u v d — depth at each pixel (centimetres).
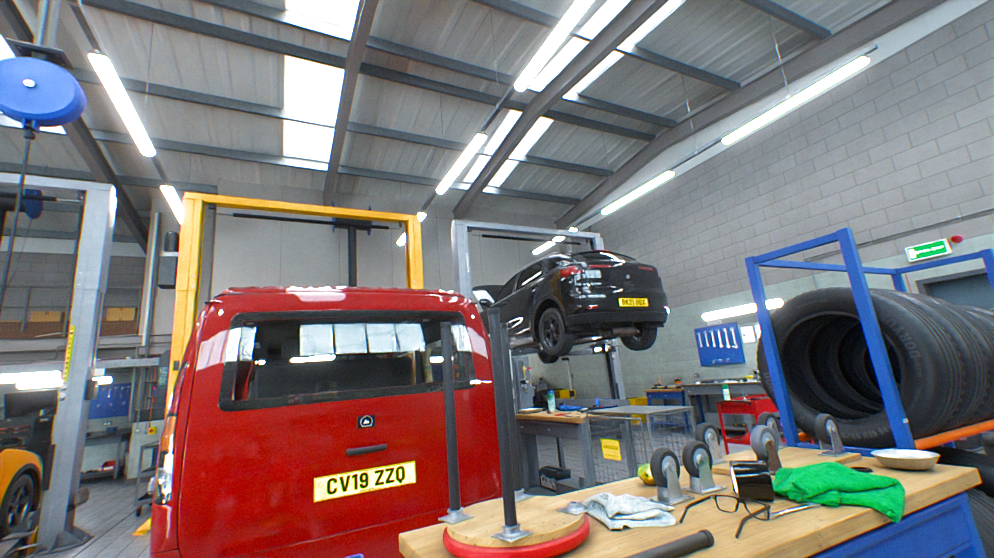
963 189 542.5
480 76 720.0
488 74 726.6
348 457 230.8
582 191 1188.2
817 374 236.7
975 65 537.9
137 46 621.2
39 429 762.0
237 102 729.9
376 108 790.2
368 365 356.2
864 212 630.1
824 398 215.7
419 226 721.1
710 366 842.9
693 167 889.8
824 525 91.3
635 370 1018.7
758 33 675.9
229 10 600.1
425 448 249.8
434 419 257.0
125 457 976.0
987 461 198.4
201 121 769.6
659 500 115.4
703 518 100.6
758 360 220.5
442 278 1101.5
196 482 203.1
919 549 109.0
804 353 225.0
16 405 787.9
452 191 1095.5
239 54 653.8
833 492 103.1
